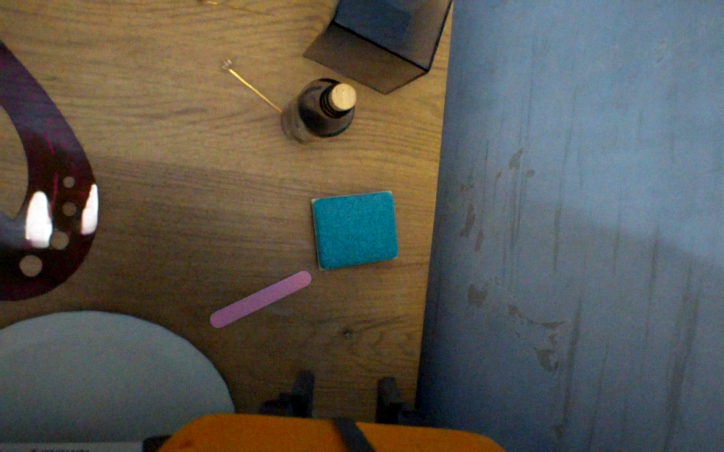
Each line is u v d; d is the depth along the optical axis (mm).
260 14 363
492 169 401
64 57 317
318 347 394
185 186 351
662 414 238
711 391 215
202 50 350
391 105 406
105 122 329
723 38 222
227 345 368
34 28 309
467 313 418
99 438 317
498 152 395
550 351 320
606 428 271
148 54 337
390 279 414
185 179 351
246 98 363
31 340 306
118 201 335
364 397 411
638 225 264
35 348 306
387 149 407
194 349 352
